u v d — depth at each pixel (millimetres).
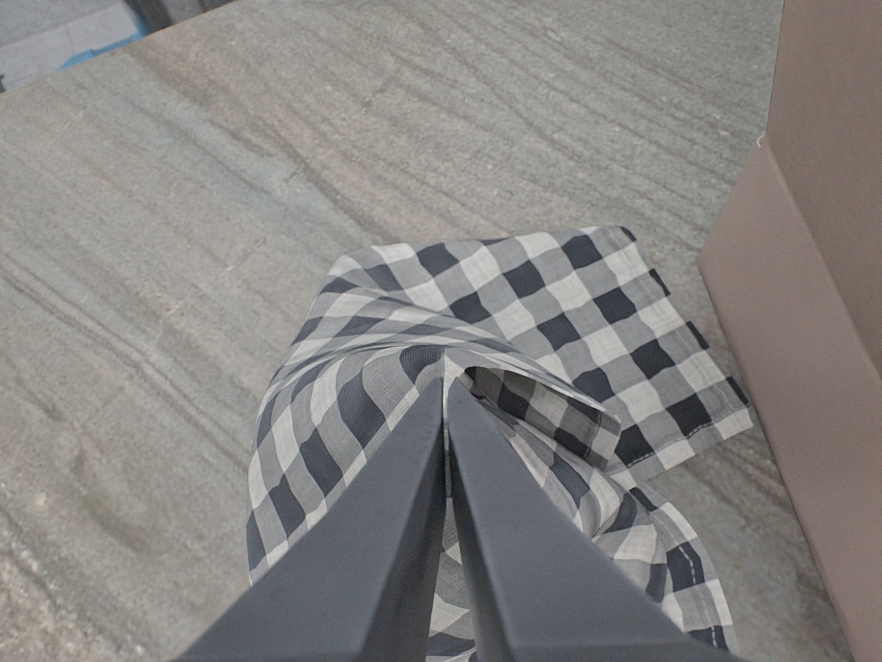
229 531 280
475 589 85
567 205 328
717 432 278
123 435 300
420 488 84
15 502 293
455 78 365
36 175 363
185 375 309
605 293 305
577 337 297
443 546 134
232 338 315
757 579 257
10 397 312
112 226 345
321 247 330
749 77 349
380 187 341
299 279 324
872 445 202
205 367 310
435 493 95
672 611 252
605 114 347
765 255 242
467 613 146
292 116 364
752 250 252
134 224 345
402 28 383
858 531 221
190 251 336
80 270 337
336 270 290
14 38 1393
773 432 267
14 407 310
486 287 307
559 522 75
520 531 74
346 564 70
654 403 285
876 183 152
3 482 297
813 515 249
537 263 306
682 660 53
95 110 377
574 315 301
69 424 305
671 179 329
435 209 333
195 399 304
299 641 61
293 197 343
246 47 387
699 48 359
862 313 188
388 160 347
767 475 271
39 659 267
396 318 249
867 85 141
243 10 398
